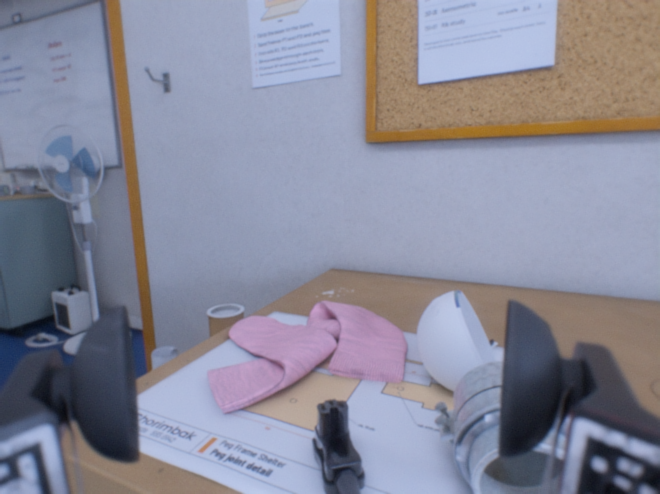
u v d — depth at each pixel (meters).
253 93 0.861
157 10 0.931
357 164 0.790
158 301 1.110
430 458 0.286
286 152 0.853
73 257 2.605
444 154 0.716
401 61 0.708
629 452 0.066
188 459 0.288
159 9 0.928
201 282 1.027
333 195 0.824
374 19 0.709
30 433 0.069
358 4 0.733
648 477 0.064
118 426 0.086
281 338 0.461
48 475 0.071
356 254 0.826
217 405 0.355
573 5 0.590
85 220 2.120
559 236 0.662
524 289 0.678
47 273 2.462
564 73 0.609
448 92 0.684
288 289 0.915
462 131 0.680
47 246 2.452
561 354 0.441
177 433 0.317
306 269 0.884
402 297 0.645
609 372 0.082
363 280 0.748
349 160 0.795
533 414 0.086
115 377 0.086
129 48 0.988
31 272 2.378
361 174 0.790
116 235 2.407
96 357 0.089
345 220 0.823
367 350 0.438
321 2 0.760
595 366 0.085
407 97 0.714
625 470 0.066
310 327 0.460
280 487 0.262
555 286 0.678
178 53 0.927
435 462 0.282
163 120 0.983
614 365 0.085
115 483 0.272
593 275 0.651
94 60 2.205
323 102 0.797
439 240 0.748
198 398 0.366
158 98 0.977
